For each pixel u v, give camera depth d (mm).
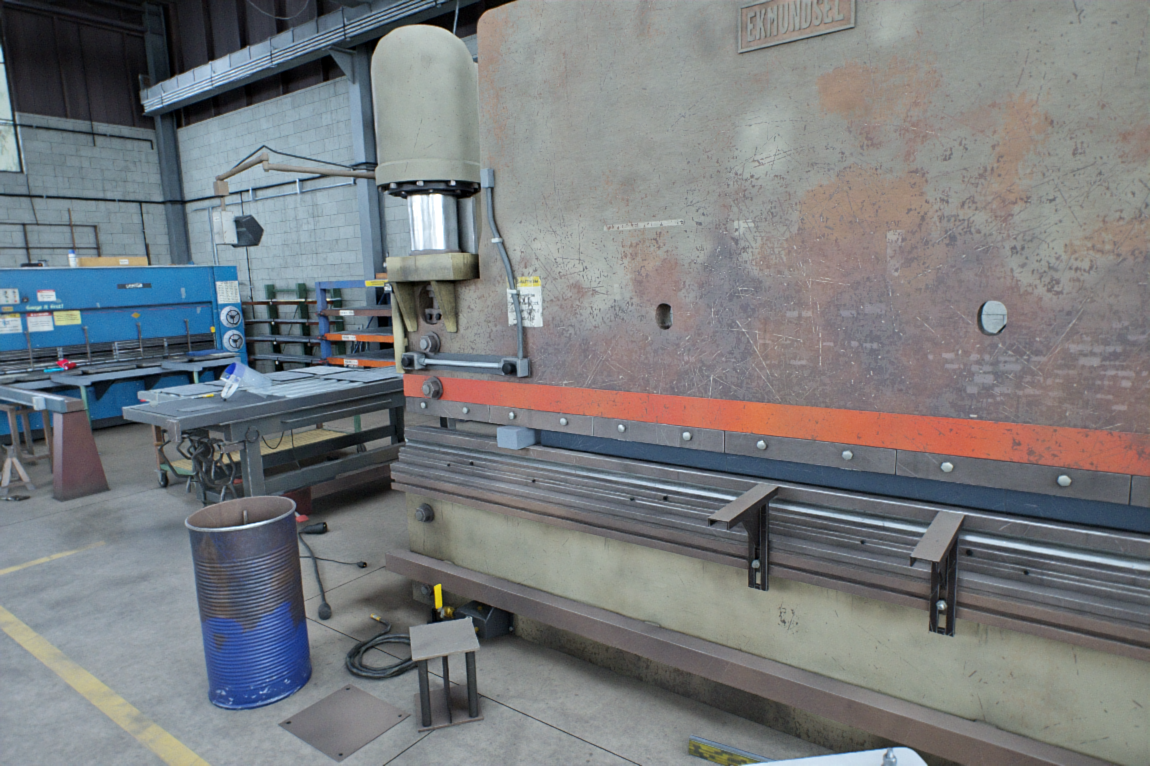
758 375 2566
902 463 2315
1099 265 1936
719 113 2510
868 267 2289
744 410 2614
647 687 2992
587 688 3001
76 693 3109
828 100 2288
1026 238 2025
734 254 2553
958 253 2132
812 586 2513
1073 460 2033
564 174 2943
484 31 3083
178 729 2828
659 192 2695
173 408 4741
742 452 2648
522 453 3289
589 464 3064
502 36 3029
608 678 3069
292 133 12202
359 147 10761
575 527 3037
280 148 12473
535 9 2909
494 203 3192
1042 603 2039
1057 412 2042
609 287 2892
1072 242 1964
